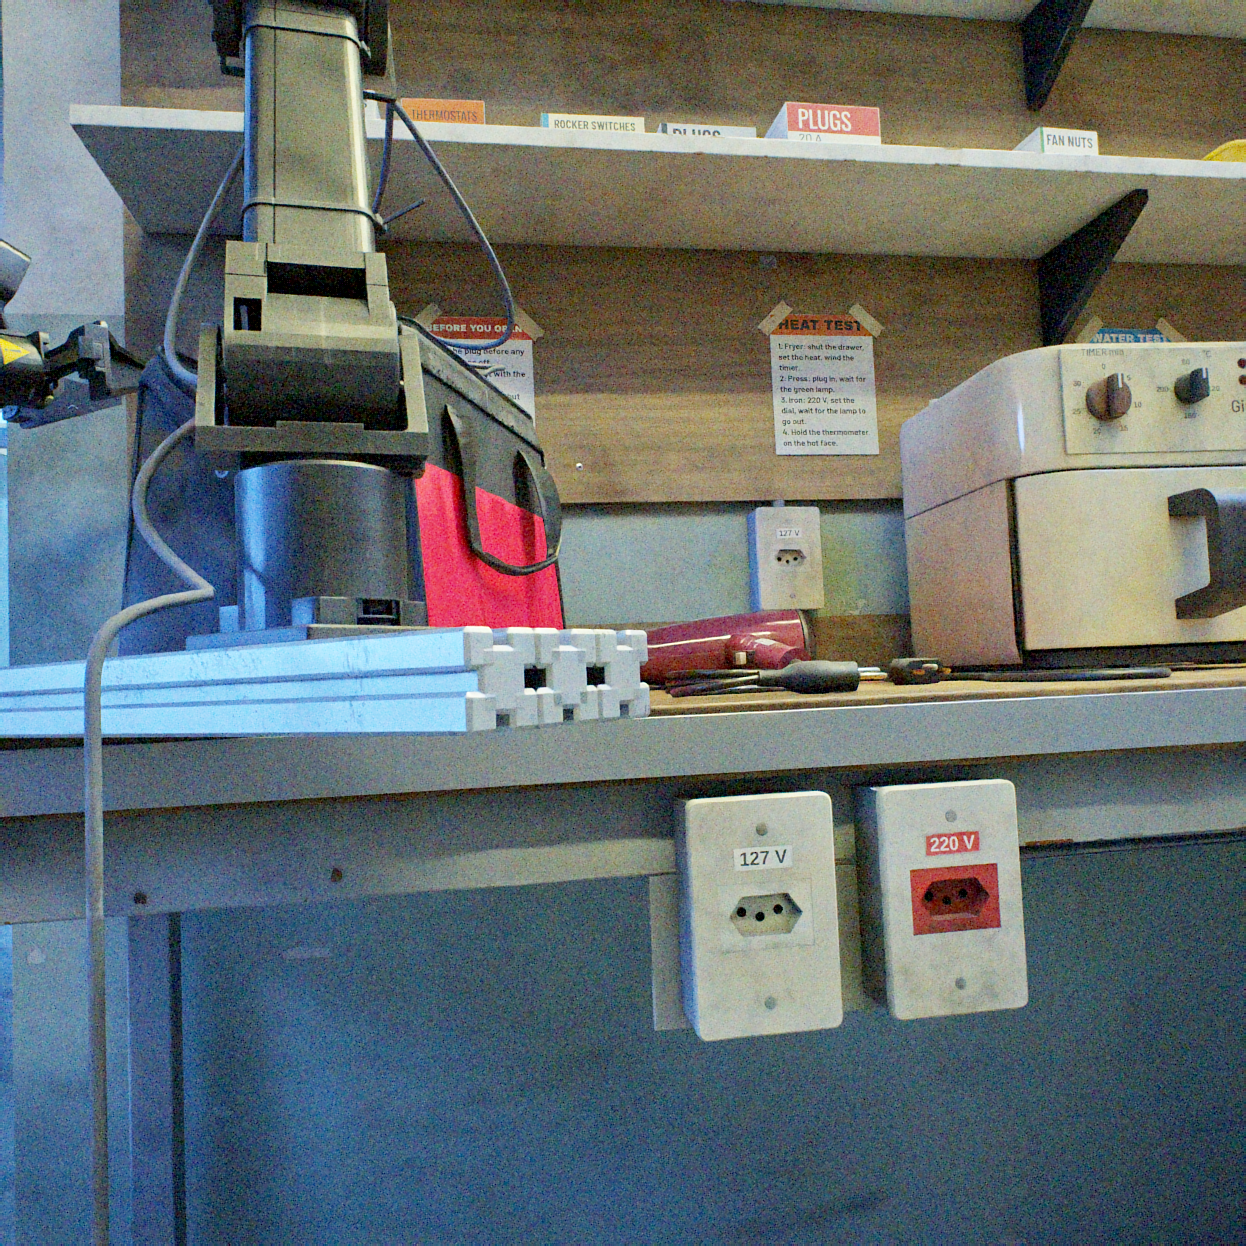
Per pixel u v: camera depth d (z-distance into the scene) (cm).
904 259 120.9
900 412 119.6
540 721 30.0
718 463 115.4
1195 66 129.4
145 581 64.2
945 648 99.1
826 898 50.4
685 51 117.8
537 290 113.1
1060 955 120.7
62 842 48.5
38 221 106.4
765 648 93.8
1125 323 125.4
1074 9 115.0
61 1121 101.5
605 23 116.4
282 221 40.9
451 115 98.7
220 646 35.7
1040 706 54.7
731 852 49.7
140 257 106.1
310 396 37.7
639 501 113.6
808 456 117.3
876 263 120.2
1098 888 122.1
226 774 47.5
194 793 47.2
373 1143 106.4
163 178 95.4
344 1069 106.3
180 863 49.4
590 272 114.3
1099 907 122.0
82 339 80.3
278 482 35.2
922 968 51.0
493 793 49.8
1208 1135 122.5
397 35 112.2
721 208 106.5
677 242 114.4
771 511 113.6
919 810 51.5
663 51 117.4
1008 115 124.4
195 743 47.3
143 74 107.3
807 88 120.1
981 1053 118.3
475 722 27.7
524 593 82.3
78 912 48.5
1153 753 58.6
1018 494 84.8
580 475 112.6
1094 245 112.9
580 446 112.8
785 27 120.1
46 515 104.7
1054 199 107.8
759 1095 113.6
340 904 107.3
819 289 118.8
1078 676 62.5
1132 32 128.1
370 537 36.0
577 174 98.0
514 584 79.9
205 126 87.6
